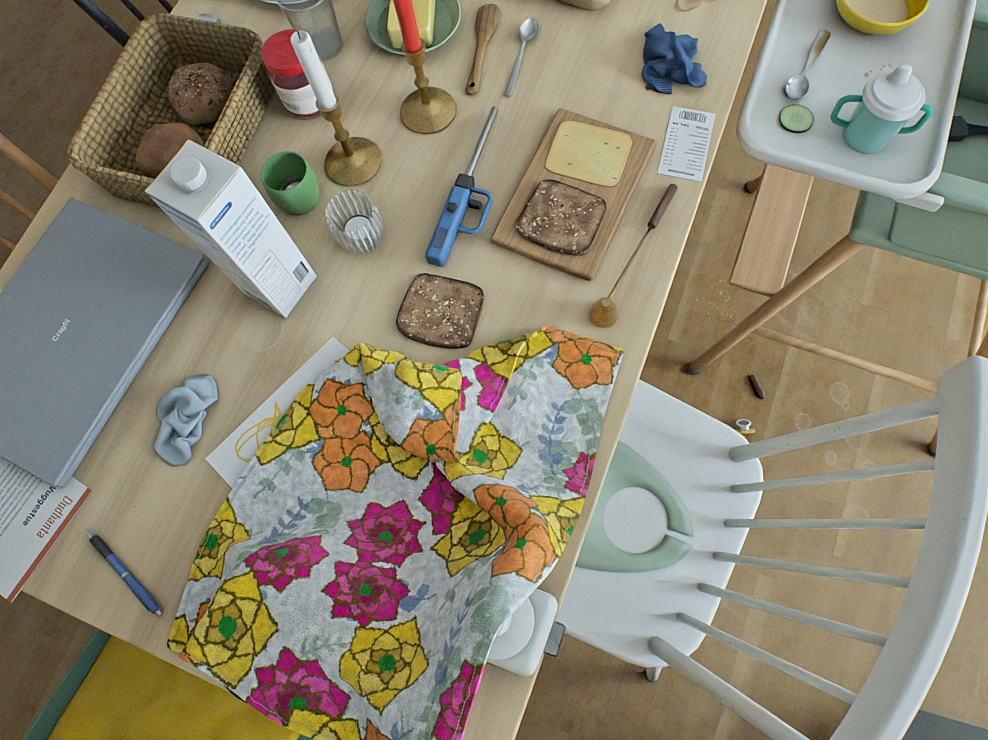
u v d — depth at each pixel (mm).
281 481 784
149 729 953
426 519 756
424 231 882
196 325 861
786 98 950
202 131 949
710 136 899
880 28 938
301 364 835
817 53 963
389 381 800
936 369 1529
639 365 806
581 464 757
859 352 1554
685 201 871
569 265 838
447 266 864
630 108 922
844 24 985
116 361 827
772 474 1480
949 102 913
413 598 686
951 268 1052
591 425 782
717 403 1538
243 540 760
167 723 954
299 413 809
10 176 1874
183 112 929
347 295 860
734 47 943
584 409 788
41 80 1978
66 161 1877
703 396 1546
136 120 949
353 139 927
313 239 889
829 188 1693
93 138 888
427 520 756
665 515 1027
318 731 644
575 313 832
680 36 944
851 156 914
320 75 760
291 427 804
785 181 1378
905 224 1001
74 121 1920
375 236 885
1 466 817
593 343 814
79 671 1010
